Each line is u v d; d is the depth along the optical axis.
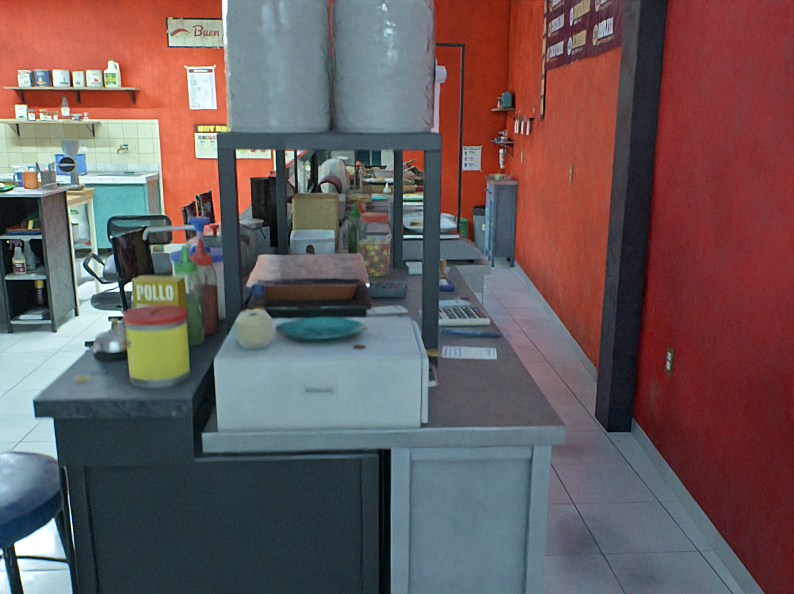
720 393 2.575
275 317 1.656
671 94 3.075
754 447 2.322
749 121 2.373
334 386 1.241
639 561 2.547
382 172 6.530
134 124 7.951
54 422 1.217
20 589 1.445
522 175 7.013
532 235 6.432
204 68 7.861
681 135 2.960
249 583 1.346
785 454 2.132
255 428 1.250
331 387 1.241
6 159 7.958
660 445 3.175
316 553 1.340
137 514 1.301
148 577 1.331
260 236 2.835
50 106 7.861
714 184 2.639
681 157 2.958
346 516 1.326
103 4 7.657
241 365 1.223
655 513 2.856
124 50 7.773
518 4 7.351
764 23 2.278
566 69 5.109
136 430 1.229
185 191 8.150
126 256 3.139
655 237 3.259
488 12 7.897
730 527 2.488
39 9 7.633
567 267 5.029
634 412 3.537
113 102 7.888
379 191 4.945
